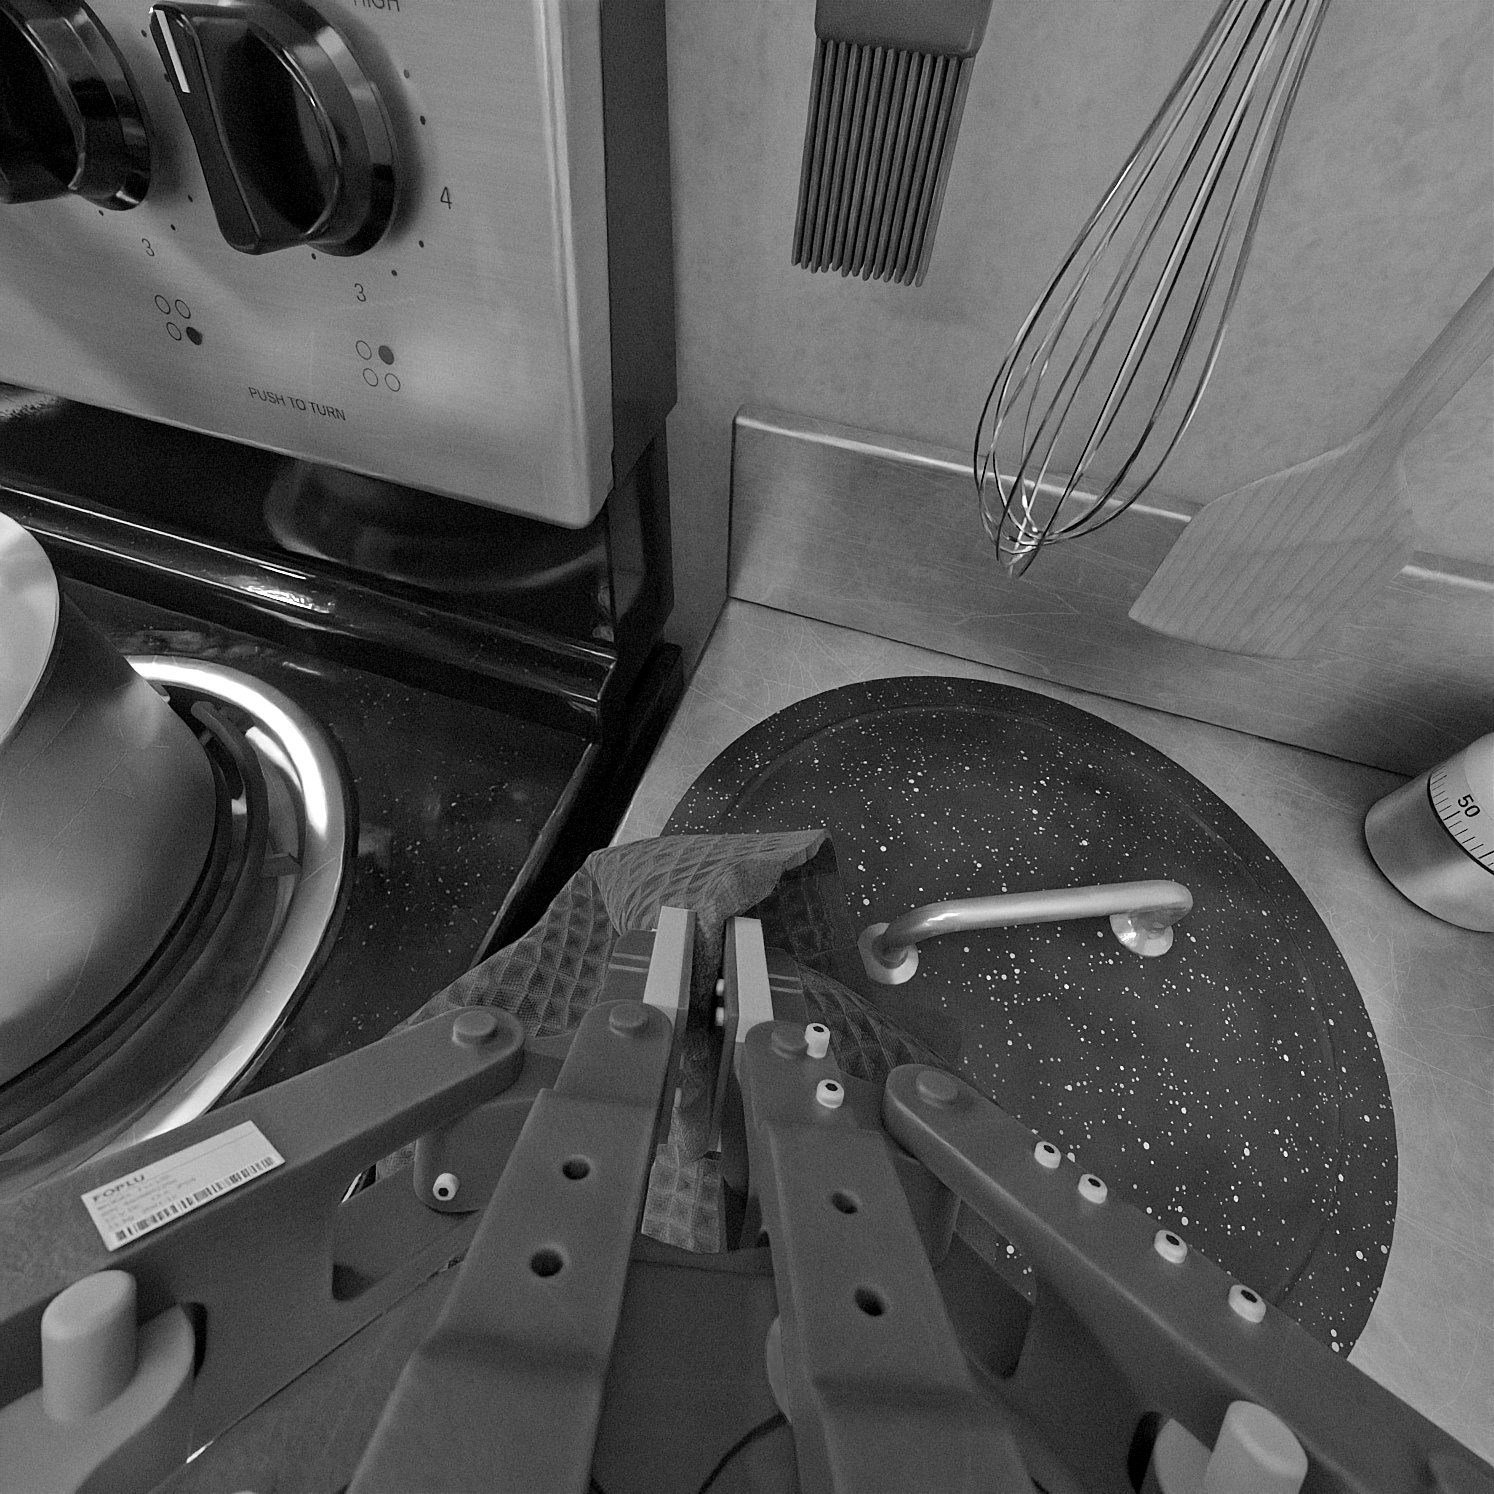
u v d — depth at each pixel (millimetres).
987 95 200
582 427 216
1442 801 264
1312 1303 199
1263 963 245
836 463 286
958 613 326
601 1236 55
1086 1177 75
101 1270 52
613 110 181
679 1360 53
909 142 158
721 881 135
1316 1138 218
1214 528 205
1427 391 162
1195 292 220
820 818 266
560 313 193
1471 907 266
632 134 193
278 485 292
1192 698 321
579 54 162
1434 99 175
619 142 188
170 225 211
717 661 343
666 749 313
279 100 159
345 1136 67
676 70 218
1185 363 235
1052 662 331
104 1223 55
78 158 184
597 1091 78
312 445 249
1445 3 163
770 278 256
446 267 194
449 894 272
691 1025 126
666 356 259
